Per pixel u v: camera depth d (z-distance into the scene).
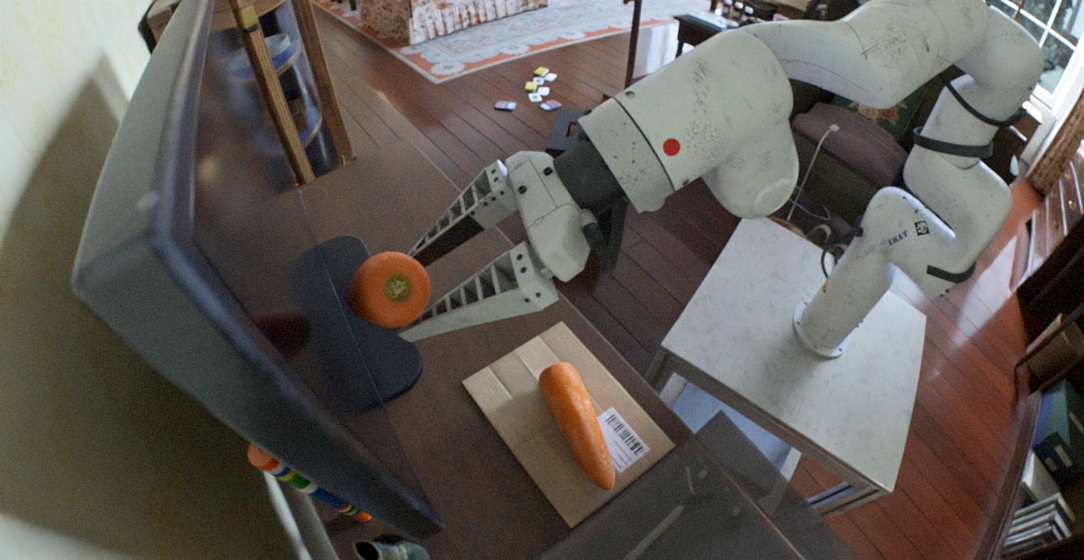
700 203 1.862
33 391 0.165
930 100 1.301
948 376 1.250
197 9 0.252
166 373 0.112
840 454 0.555
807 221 1.789
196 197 0.123
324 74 1.523
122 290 0.087
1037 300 1.311
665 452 0.520
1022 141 1.326
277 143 0.644
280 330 0.173
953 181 0.358
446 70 2.736
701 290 0.763
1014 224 1.805
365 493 0.252
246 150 0.274
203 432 0.388
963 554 0.835
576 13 3.451
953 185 0.360
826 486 1.086
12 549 0.096
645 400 0.569
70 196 0.289
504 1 3.280
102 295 0.084
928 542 0.899
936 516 0.944
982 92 0.275
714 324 0.718
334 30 3.543
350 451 0.207
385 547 0.354
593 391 0.578
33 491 0.130
